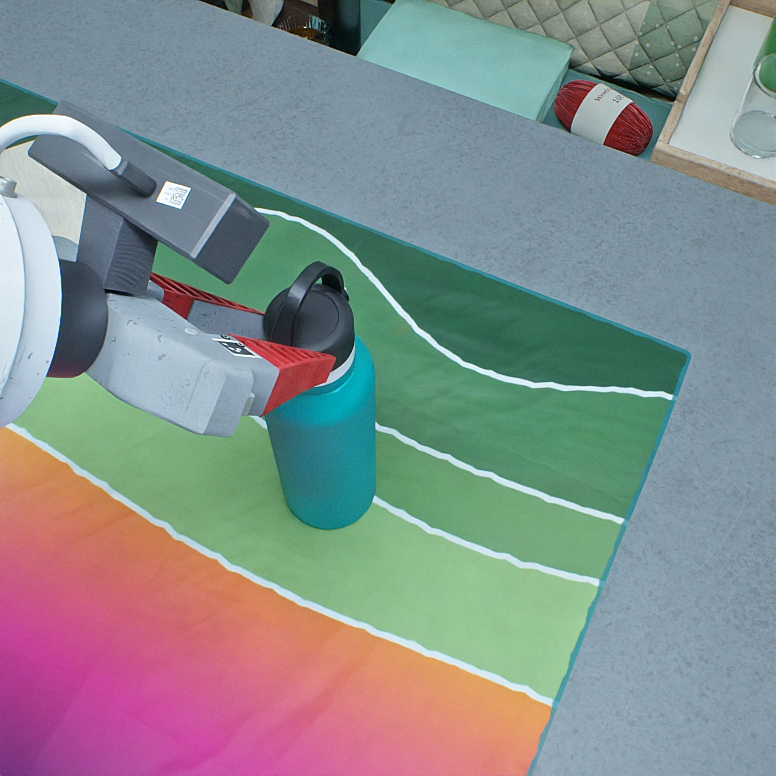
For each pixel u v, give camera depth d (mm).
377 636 648
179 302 445
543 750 614
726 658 645
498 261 813
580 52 1450
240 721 619
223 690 629
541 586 668
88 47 939
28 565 670
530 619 656
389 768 606
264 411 395
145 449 717
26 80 915
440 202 845
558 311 787
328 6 1327
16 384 312
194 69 926
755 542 688
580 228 832
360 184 855
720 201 850
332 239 821
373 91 914
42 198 814
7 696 625
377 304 788
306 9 1676
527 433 729
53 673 633
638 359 764
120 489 701
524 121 897
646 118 1270
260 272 803
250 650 642
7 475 705
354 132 887
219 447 719
